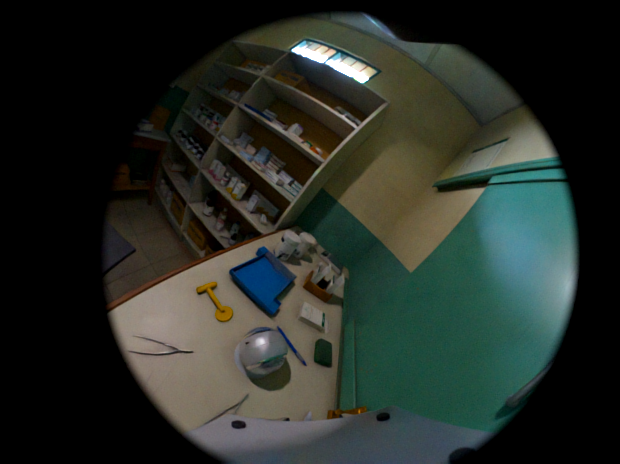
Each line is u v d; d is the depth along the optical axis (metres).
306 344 0.367
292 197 0.800
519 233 0.166
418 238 0.611
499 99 0.330
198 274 0.263
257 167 0.721
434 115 0.713
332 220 1.054
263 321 0.327
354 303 0.692
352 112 0.777
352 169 0.929
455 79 0.467
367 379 0.266
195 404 0.089
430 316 0.269
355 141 0.720
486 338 0.138
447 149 0.796
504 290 0.153
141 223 0.597
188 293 0.214
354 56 0.583
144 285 0.132
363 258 1.081
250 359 0.175
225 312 0.258
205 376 0.137
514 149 0.264
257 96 0.607
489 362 0.109
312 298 0.560
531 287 0.108
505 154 0.312
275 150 0.900
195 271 0.260
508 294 0.143
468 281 0.238
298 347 0.340
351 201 1.001
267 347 0.196
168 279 0.188
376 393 0.218
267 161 0.885
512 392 0.054
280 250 0.575
